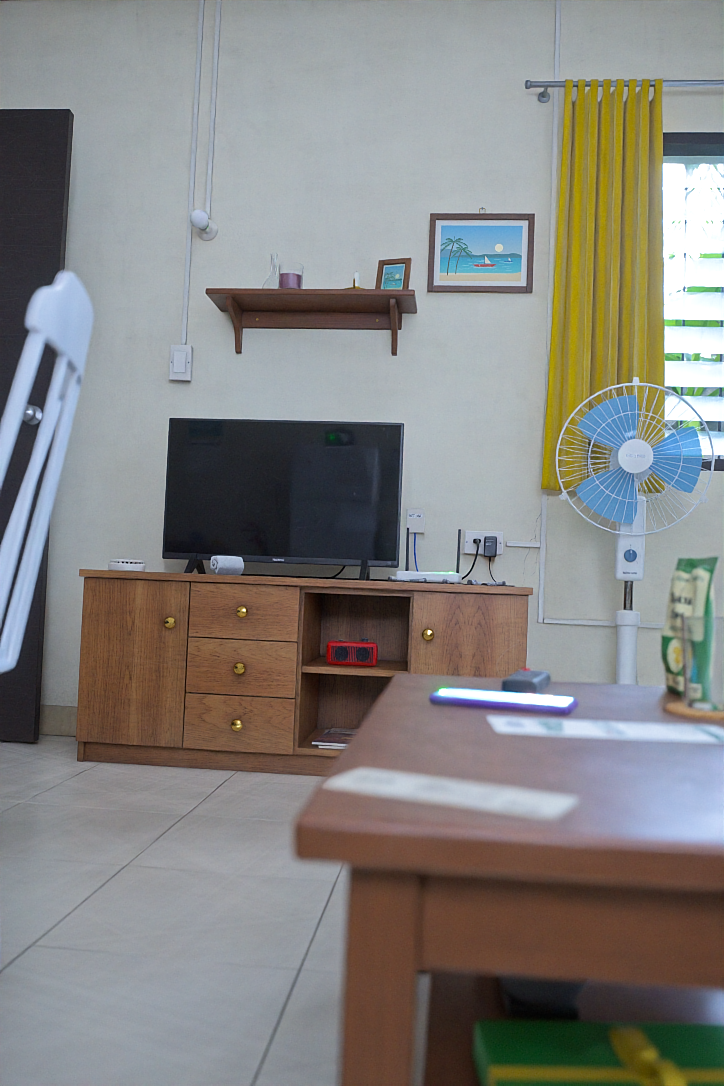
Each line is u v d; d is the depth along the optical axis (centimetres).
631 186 294.5
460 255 306.6
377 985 56.6
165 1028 114.5
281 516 285.6
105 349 318.7
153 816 214.9
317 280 312.1
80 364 111.9
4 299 302.5
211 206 317.1
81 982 126.2
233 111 317.9
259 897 163.4
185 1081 102.6
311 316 310.1
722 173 308.0
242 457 287.7
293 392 311.2
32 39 326.9
